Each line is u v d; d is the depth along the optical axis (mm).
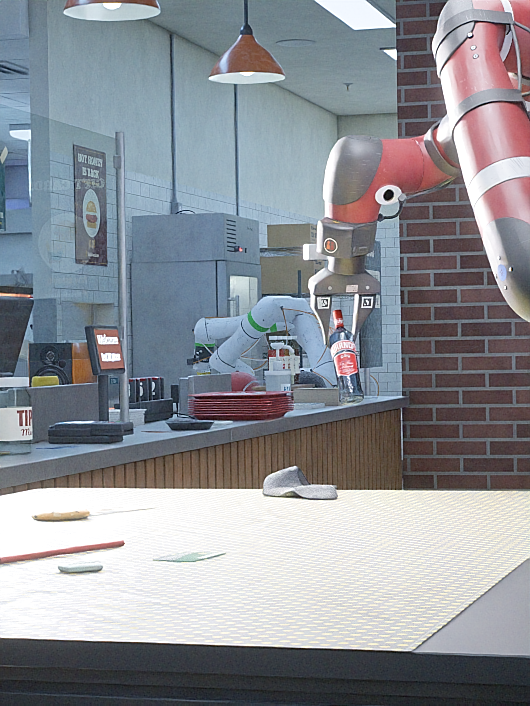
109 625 1629
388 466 6986
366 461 6608
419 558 2089
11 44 9508
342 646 1497
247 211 12443
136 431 4726
